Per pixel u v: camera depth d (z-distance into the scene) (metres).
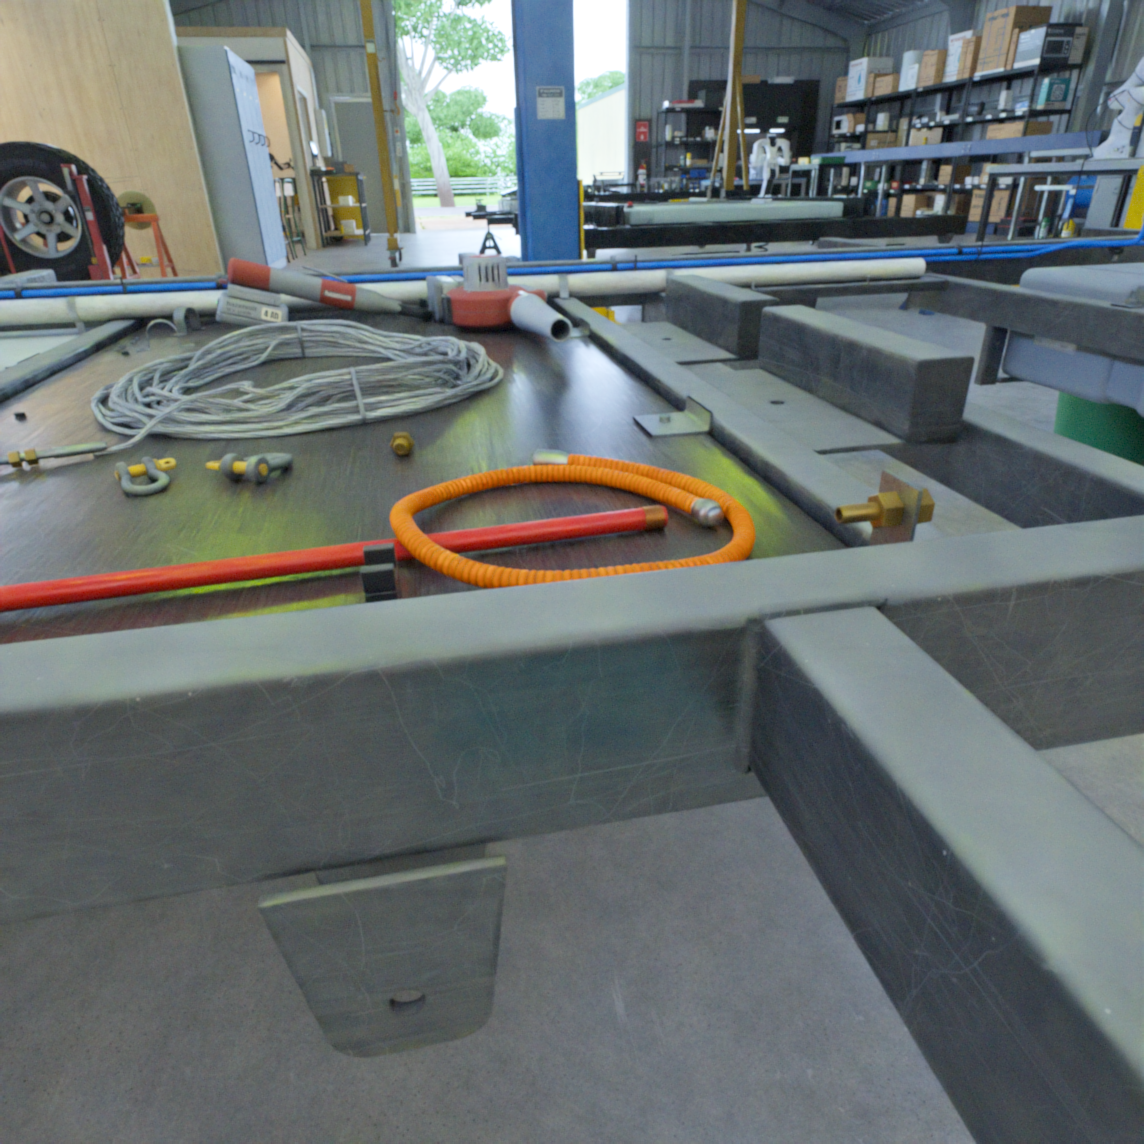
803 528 0.549
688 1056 0.679
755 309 1.073
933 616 0.311
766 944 0.776
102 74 6.127
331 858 0.306
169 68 6.193
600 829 0.920
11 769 0.260
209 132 6.508
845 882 0.247
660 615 0.295
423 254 9.022
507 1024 0.708
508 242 10.583
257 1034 0.706
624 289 1.592
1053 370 1.515
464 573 0.446
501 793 0.308
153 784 0.274
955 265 1.828
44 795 0.267
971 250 1.804
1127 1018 0.150
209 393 0.799
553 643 0.283
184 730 0.267
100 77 6.133
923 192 11.472
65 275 4.609
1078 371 1.457
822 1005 0.717
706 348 1.167
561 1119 0.635
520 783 0.308
